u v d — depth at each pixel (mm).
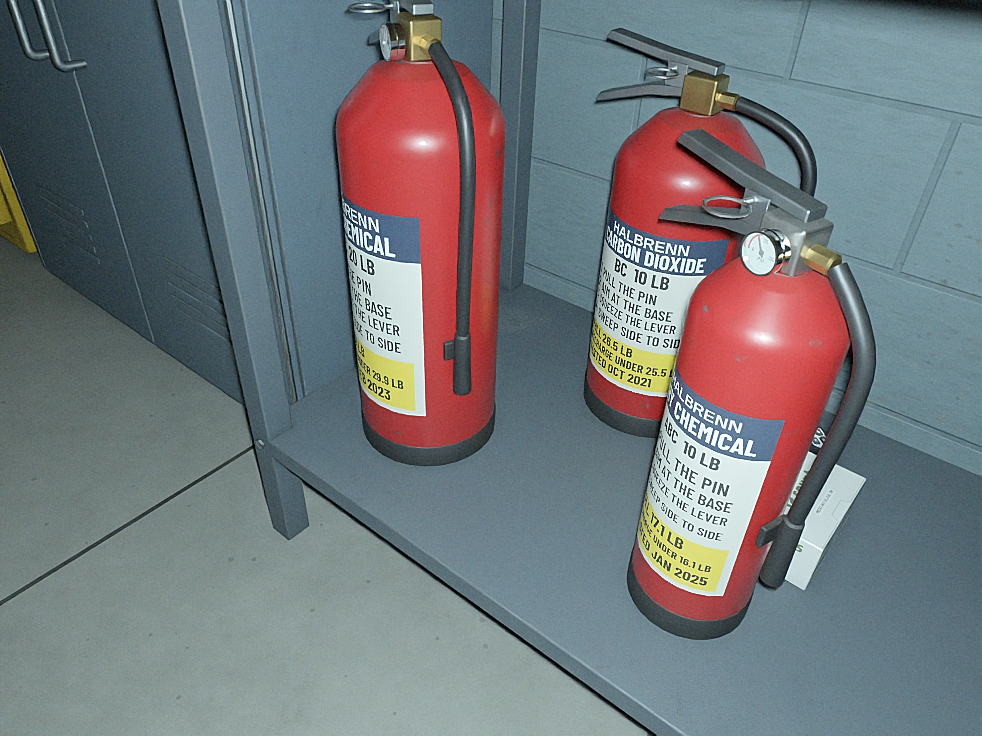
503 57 1081
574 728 871
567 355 1141
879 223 939
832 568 824
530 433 992
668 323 883
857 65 875
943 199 881
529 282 1380
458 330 795
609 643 740
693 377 594
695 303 584
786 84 935
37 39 1145
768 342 536
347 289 1141
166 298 1282
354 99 719
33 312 1555
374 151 700
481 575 802
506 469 935
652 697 695
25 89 1261
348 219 780
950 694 706
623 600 782
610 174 1160
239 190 776
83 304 1586
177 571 1035
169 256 1197
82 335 1492
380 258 769
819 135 937
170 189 1089
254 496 1153
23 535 1078
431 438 909
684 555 685
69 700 881
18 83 1268
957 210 877
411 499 889
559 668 933
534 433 992
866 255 967
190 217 1089
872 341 514
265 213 956
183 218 1105
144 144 1077
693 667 721
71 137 1230
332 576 1036
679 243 820
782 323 535
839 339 544
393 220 736
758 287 545
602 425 1010
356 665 928
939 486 933
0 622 962
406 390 865
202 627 965
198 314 1217
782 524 633
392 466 934
